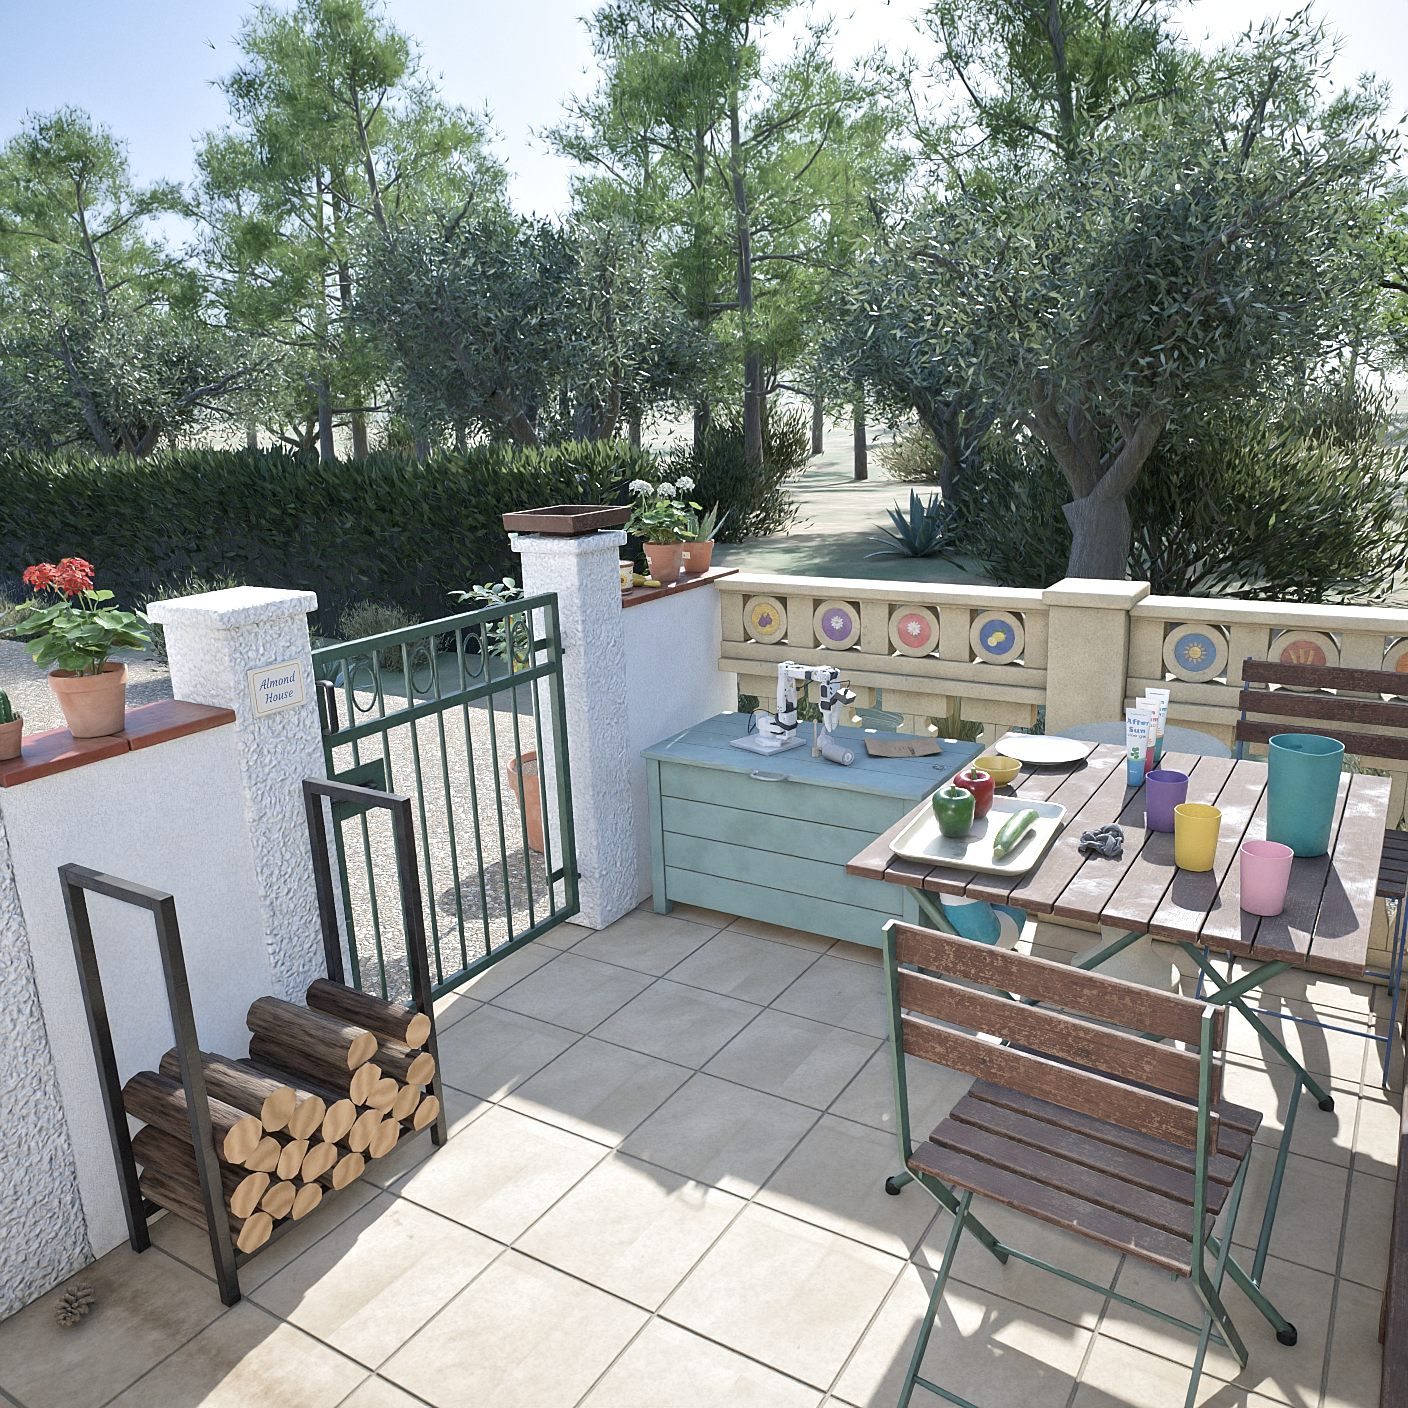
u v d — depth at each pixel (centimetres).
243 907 240.1
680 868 351.2
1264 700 291.2
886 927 154.1
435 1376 190.7
